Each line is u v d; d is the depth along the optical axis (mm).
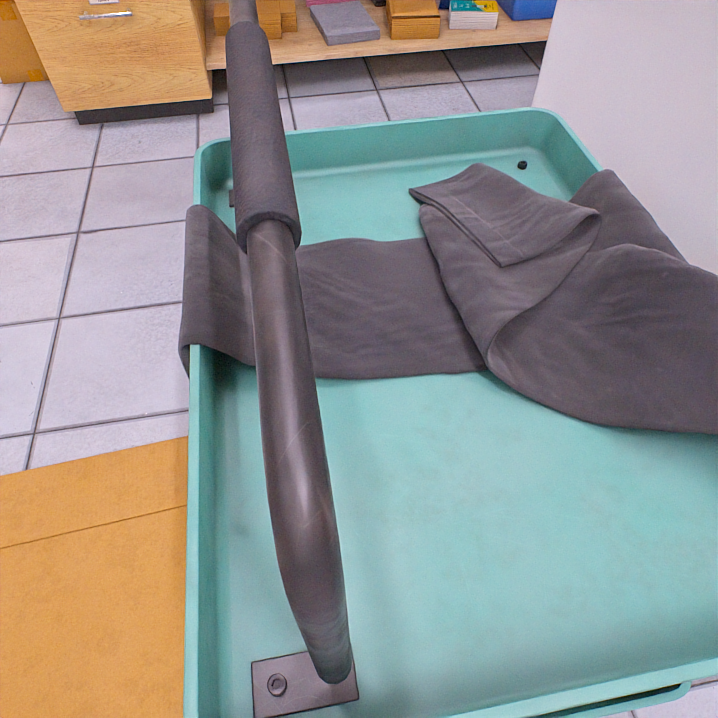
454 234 427
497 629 268
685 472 319
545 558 289
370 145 498
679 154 565
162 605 840
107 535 908
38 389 1100
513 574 284
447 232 428
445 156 519
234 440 334
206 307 343
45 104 1819
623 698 439
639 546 293
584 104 636
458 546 293
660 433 335
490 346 347
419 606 275
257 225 184
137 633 816
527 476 318
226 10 1750
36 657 797
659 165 589
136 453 1003
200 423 297
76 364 1139
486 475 319
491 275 395
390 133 492
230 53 263
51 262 1335
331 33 1696
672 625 269
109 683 776
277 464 132
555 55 641
